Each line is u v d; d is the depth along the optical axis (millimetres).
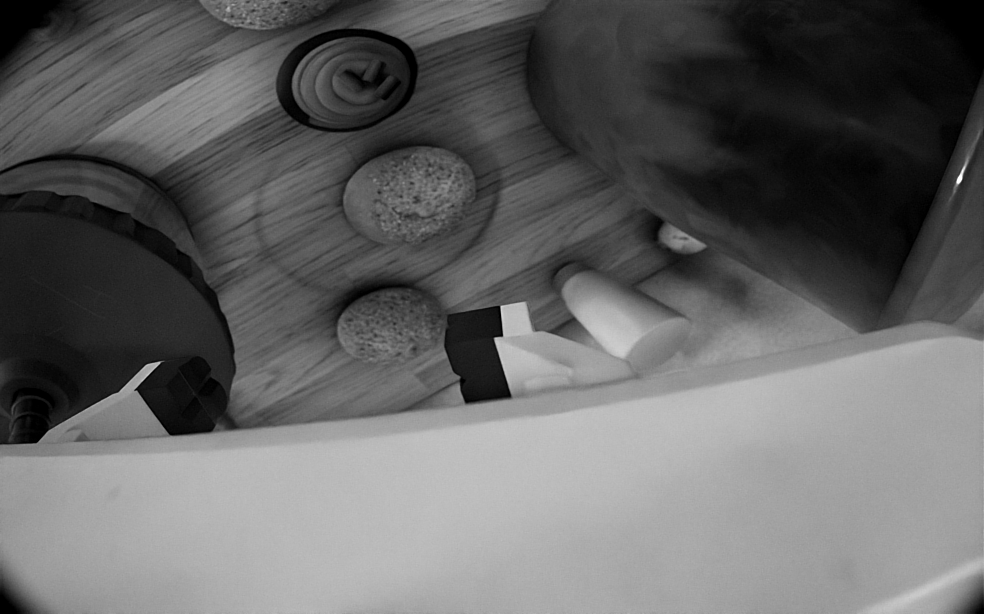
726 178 183
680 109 180
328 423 56
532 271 413
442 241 351
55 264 130
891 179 122
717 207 202
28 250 121
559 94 253
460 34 245
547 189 360
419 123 278
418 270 359
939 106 97
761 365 51
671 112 184
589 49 211
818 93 129
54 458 53
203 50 186
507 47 263
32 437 124
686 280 489
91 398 169
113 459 52
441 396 471
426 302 353
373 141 274
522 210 364
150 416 93
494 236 369
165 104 197
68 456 54
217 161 236
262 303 314
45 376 142
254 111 226
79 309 146
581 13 213
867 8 106
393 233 290
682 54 166
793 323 423
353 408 427
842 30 114
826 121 132
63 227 124
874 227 136
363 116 211
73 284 139
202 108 210
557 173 354
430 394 464
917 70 99
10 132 153
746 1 138
